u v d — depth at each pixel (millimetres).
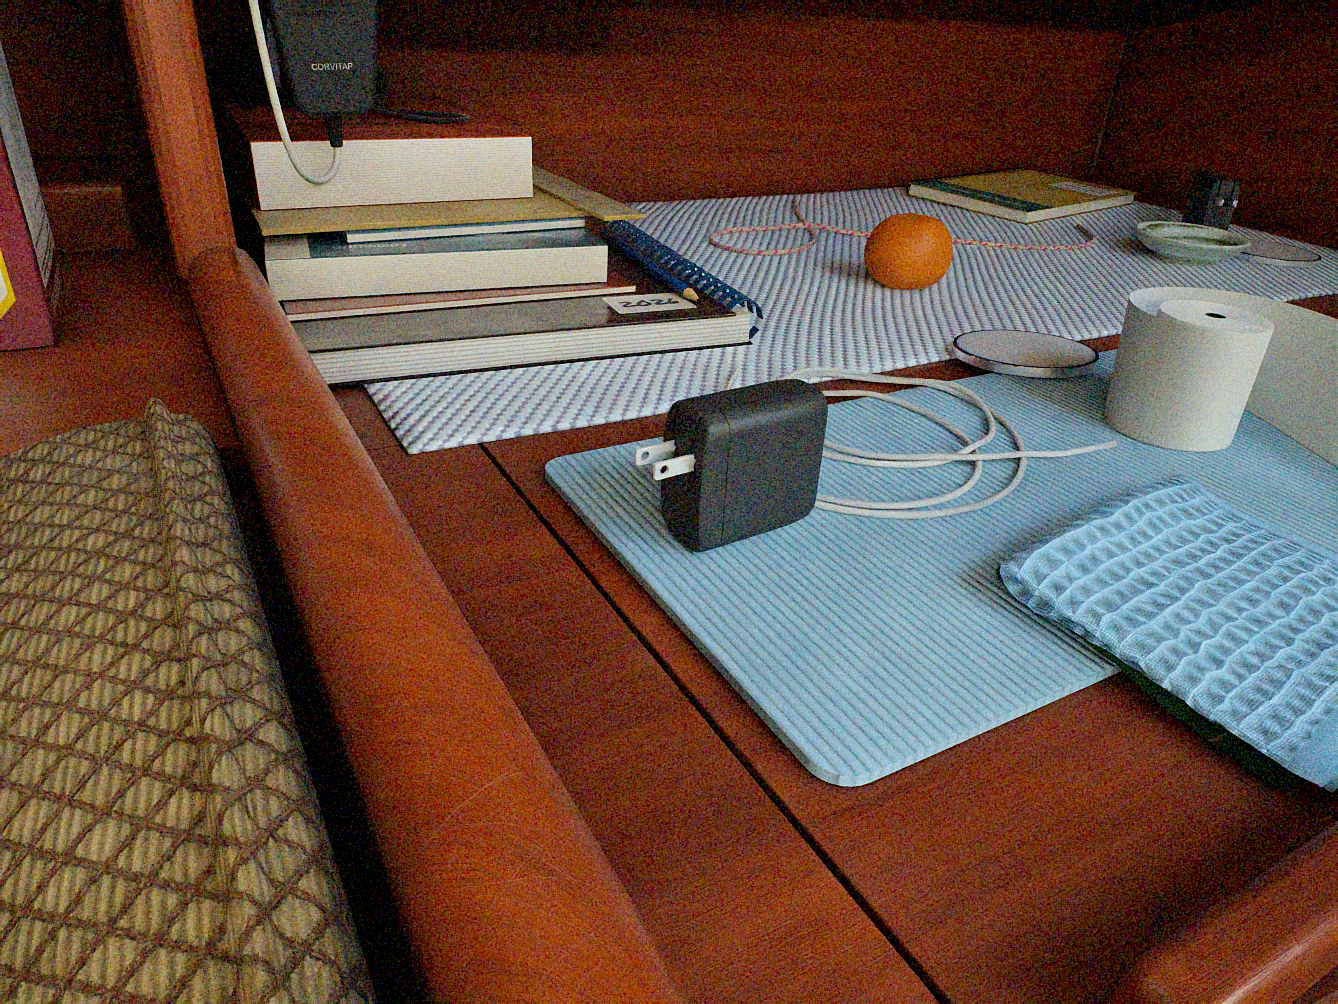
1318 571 336
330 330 487
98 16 752
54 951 152
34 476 283
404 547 233
